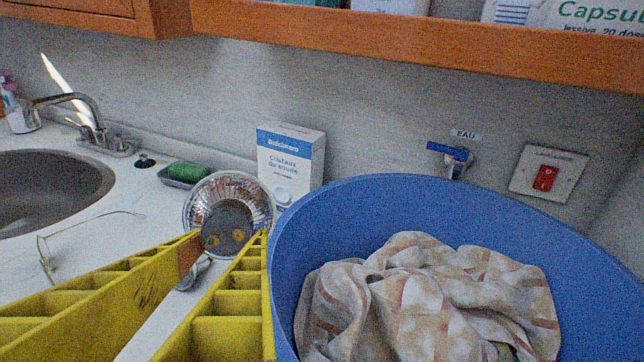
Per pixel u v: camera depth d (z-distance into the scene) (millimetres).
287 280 372
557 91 467
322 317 389
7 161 792
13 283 469
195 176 698
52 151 812
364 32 373
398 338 333
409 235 460
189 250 160
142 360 387
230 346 82
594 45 299
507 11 353
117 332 105
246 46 629
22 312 92
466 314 391
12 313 89
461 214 494
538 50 317
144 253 138
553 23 341
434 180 493
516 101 492
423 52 358
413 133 576
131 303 113
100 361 97
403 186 498
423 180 495
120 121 876
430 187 497
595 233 506
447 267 455
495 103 504
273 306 277
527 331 396
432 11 484
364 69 560
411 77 536
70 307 88
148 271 124
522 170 520
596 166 488
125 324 110
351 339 299
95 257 522
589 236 521
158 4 503
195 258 167
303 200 419
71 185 832
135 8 502
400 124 578
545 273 421
